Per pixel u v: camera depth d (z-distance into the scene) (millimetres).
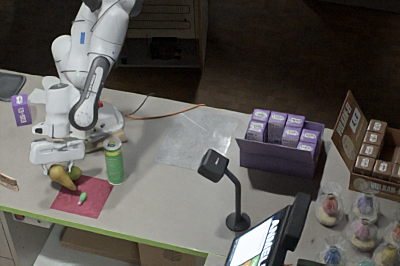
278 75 4999
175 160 3176
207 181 3095
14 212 3049
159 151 3214
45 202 3048
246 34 5296
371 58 5084
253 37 5271
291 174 3093
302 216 2383
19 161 3203
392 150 3171
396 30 5277
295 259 2824
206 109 3377
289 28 5326
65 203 3039
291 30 5310
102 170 3154
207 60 5123
